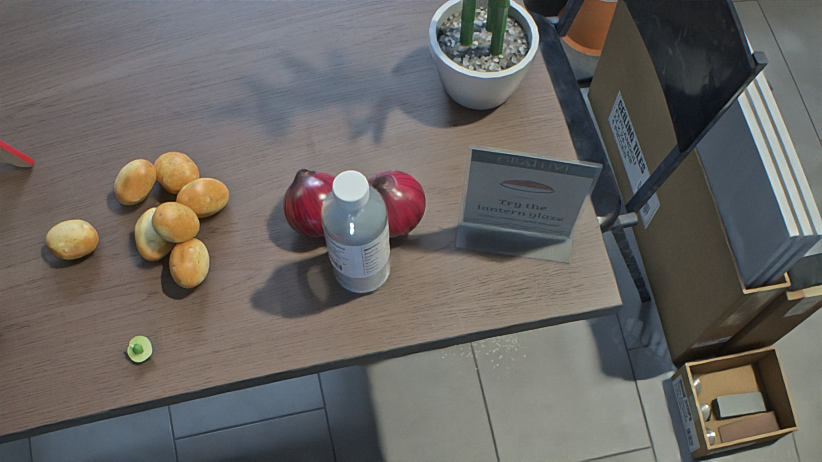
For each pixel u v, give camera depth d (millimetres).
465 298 990
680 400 1702
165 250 992
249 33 1064
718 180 1326
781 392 1638
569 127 1344
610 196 1322
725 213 1333
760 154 1160
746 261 1302
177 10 1077
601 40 1792
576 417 1728
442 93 1034
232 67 1056
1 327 1017
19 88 1072
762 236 1224
